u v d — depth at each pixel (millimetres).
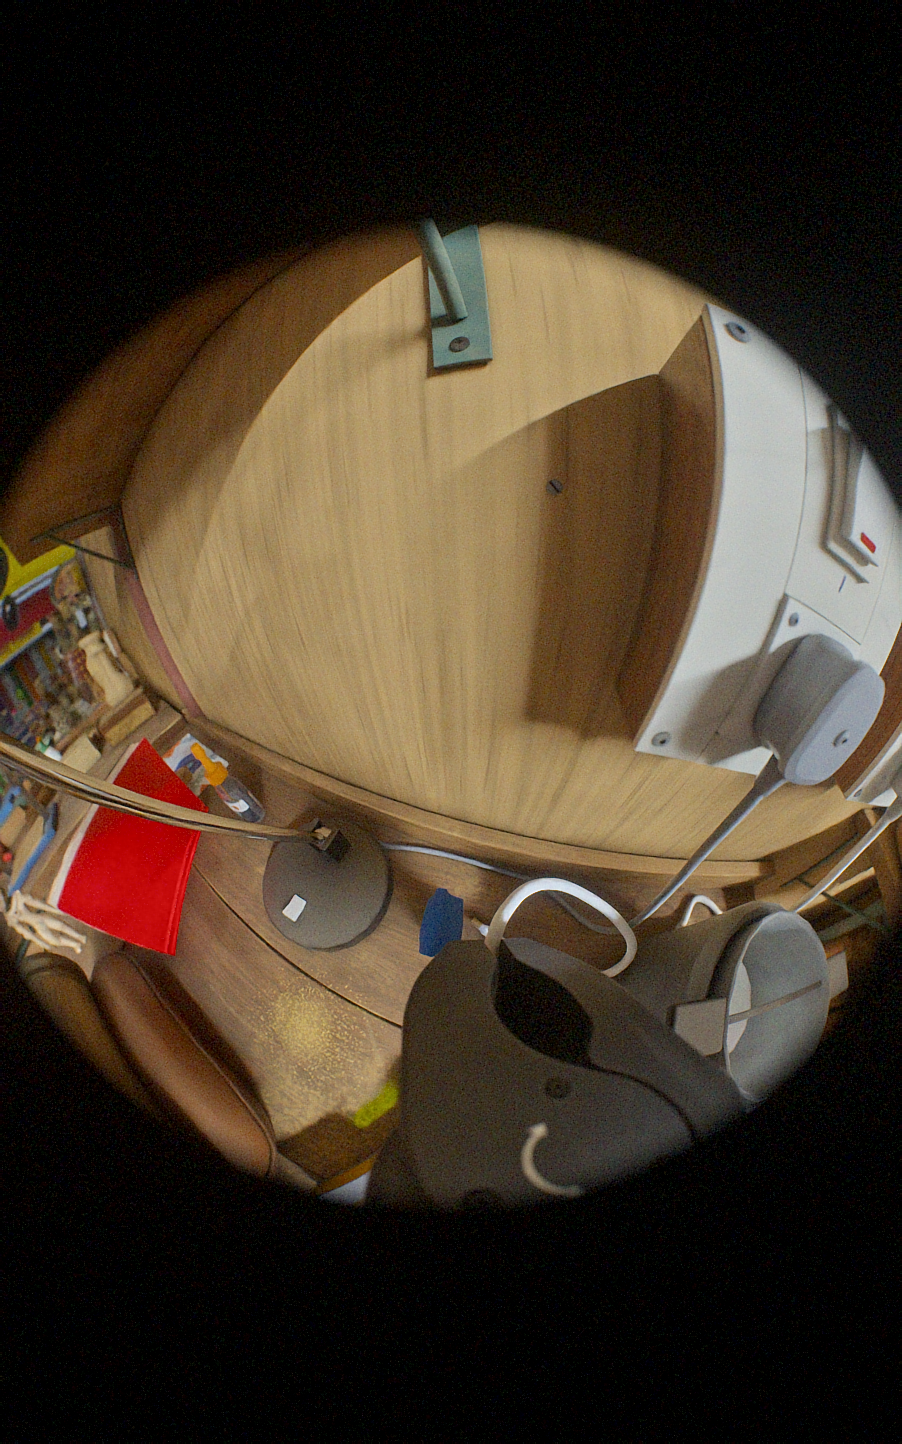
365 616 134
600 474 59
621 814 162
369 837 241
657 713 65
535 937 171
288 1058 70
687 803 133
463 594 110
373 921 177
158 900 129
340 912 175
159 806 72
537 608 102
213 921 157
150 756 185
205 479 92
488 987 50
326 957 156
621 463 53
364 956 162
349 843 225
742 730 52
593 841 196
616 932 131
